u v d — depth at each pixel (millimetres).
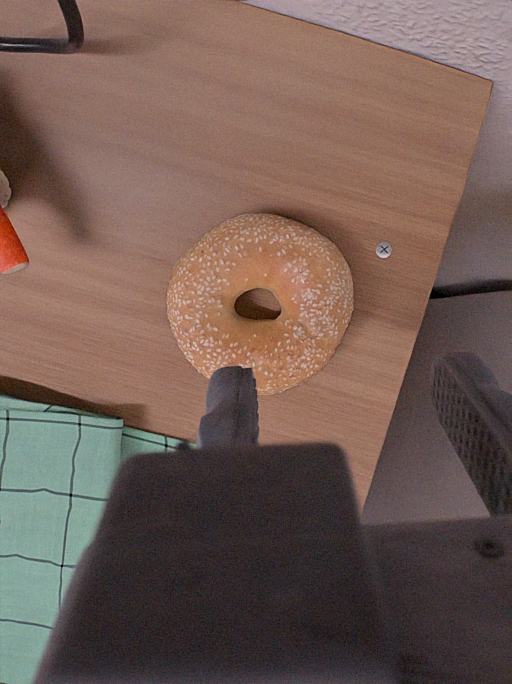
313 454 71
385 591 75
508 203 436
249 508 62
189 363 264
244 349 238
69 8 201
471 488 623
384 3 231
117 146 259
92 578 55
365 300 263
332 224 262
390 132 260
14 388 263
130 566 56
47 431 251
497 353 660
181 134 259
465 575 76
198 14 256
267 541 57
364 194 261
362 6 238
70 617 50
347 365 265
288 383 243
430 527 85
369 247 262
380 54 258
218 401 150
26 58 256
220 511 62
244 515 61
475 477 137
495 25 222
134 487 67
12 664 251
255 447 73
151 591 53
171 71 257
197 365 245
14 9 255
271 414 265
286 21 257
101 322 262
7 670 251
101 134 258
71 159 259
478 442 134
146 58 257
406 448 872
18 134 258
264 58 258
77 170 259
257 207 261
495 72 258
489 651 65
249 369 164
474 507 603
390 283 263
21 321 262
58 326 262
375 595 51
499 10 212
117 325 262
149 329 263
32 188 259
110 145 259
